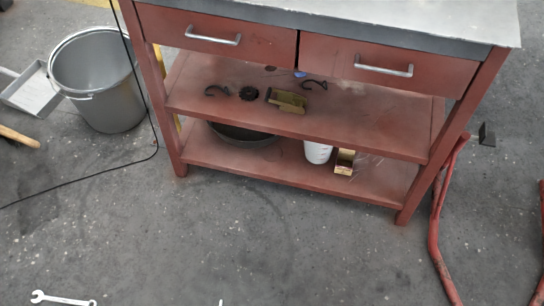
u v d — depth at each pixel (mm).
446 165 1567
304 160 1554
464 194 1645
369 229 1560
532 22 2206
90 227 1550
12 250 1499
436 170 1253
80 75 1782
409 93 1364
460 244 1533
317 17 925
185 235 1538
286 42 1005
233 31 1017
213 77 1391
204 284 1442
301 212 1595
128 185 1648
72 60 1723
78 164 1698
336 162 1491
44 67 1982
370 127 1287
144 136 1777
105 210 1588
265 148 1581
